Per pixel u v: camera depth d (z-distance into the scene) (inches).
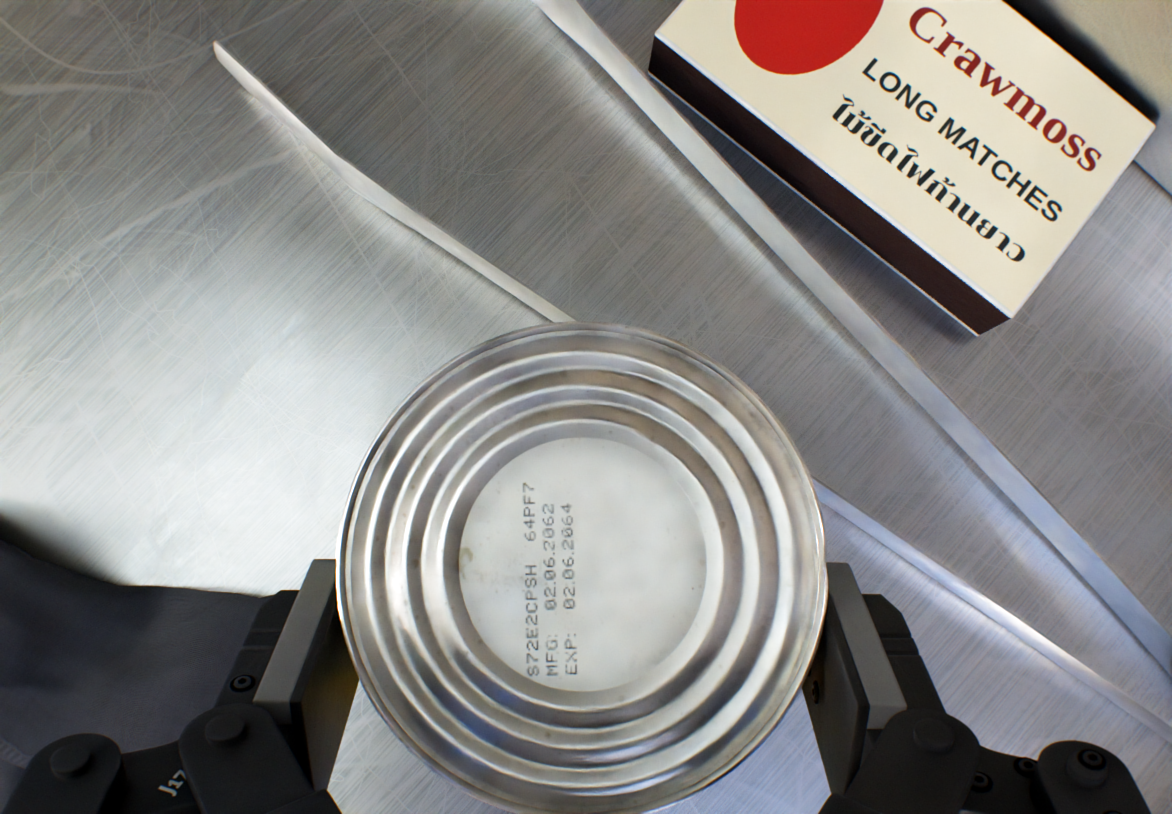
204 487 10.28
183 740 5.20
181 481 10.28
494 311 10.58
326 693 6.07
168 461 10.31
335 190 10.73
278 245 10.64
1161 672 10.17
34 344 10.45
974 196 9.90
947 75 10.07
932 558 9.54
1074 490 10.41
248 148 10.78
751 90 10.02
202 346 10.48
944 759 5.10
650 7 11.07
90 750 5.11
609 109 10.90
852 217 10.35
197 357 10.46
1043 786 4.95
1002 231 9.86
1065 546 10.08
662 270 10.66
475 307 10.58
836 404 10.50
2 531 10.18
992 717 10.09
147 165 10.73
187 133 10.79
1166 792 10.00
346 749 9.95
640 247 10.70
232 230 10.65
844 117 10.00
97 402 10.38
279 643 5.95
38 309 10.50
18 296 10.52
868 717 5.54
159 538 10.20
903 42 10.11
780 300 10.64
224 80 10.88
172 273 10.58
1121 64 9.91
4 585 9.19
